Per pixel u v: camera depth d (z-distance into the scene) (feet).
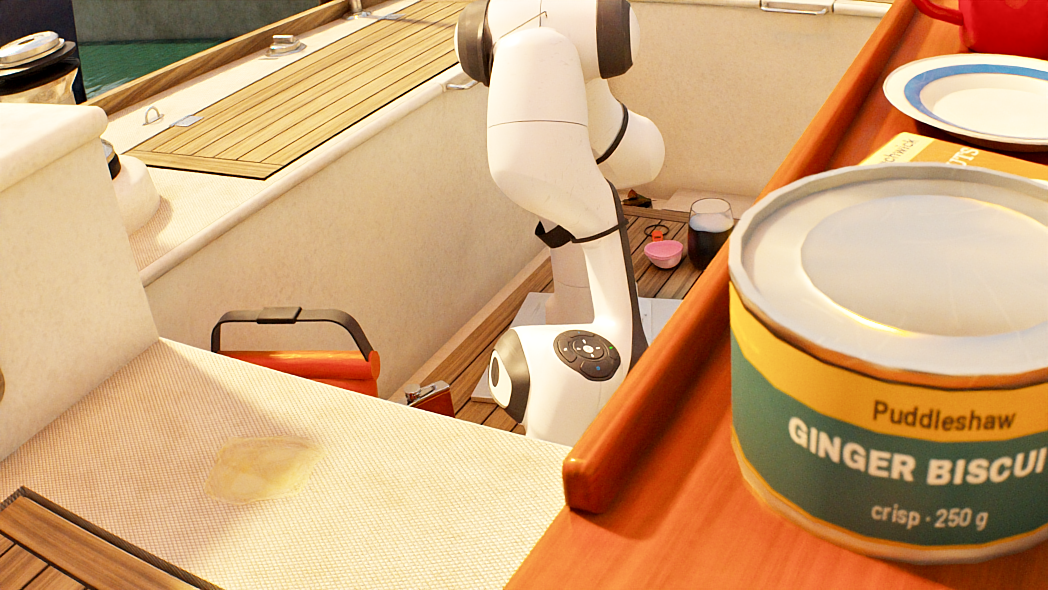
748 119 6.671
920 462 0.747
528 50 3.487
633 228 6.687
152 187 4.201
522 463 2.477
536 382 3.322
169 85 5.904
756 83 6.517
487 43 3.740
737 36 6.421
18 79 3.721
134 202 4.010
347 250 4.824
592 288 3.762
